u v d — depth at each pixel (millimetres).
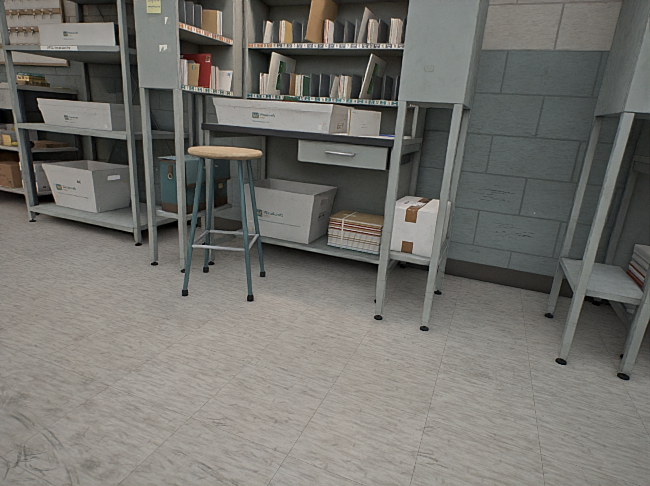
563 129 2008
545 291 2219
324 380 1356
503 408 1282
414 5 1437
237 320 1706
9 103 2804
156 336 1546
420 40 1457
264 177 2665
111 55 2412
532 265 2215
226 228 2921
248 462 1019
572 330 1506
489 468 1052
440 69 1456
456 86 1450
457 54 1424
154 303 1803
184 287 1882
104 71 2990
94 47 2264
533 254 2200
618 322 1934
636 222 1977
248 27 2247
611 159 1333
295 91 2214
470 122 2156
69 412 1142
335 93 2194
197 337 1559
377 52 2124
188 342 1521
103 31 2354
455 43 1418
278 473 994
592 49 1888
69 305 1734
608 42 1860
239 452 1047
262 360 1442
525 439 1159
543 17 1928
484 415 1244
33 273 2024
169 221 2775
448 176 1536
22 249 2330
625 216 1971
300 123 1898
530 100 2030
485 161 2175
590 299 2146
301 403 1240
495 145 2138
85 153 3266
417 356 1534
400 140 1569
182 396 1235
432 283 1662
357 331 1685
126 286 1951
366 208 2475
